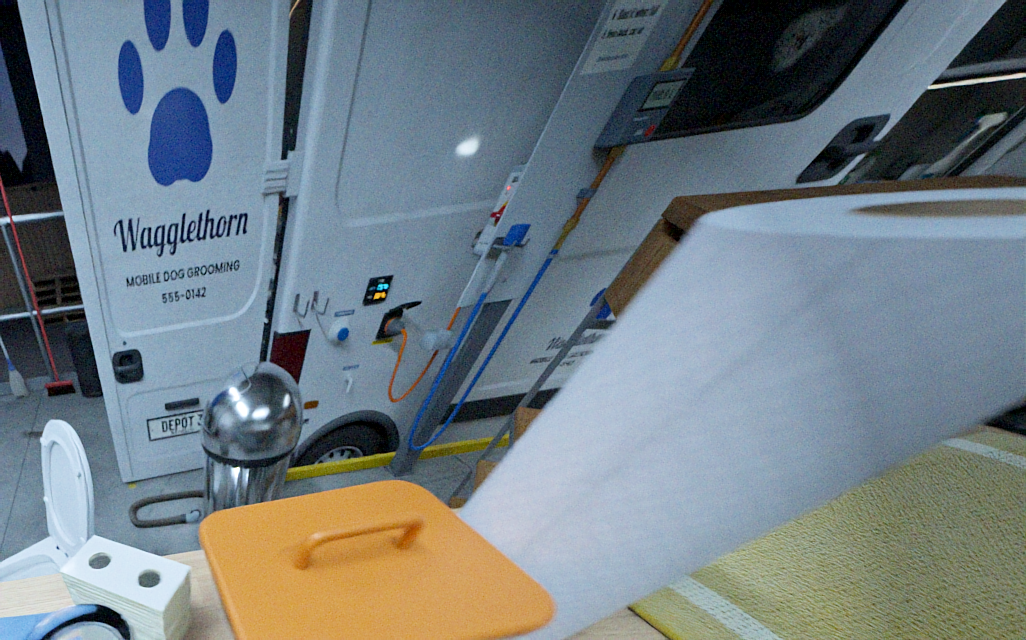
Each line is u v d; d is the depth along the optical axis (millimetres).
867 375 111
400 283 1428
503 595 196
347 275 1381
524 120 1136
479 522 233
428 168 1187
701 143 1153
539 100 1109
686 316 134
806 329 114
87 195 1108
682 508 155
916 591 265
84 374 2774
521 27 1004
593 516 177
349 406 1840
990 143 1400
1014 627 242
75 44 904
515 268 1157
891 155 1899
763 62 1113
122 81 962
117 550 270
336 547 232
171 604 242
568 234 1070
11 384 2980
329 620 196
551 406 193
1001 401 109
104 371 1513
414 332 1589
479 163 1195
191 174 1126
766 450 132
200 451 1950
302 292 1405
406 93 1063
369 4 940
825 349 113
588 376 170
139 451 1872
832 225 112
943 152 1831
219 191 1170
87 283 1270
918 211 122
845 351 111
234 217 1228
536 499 196
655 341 143
